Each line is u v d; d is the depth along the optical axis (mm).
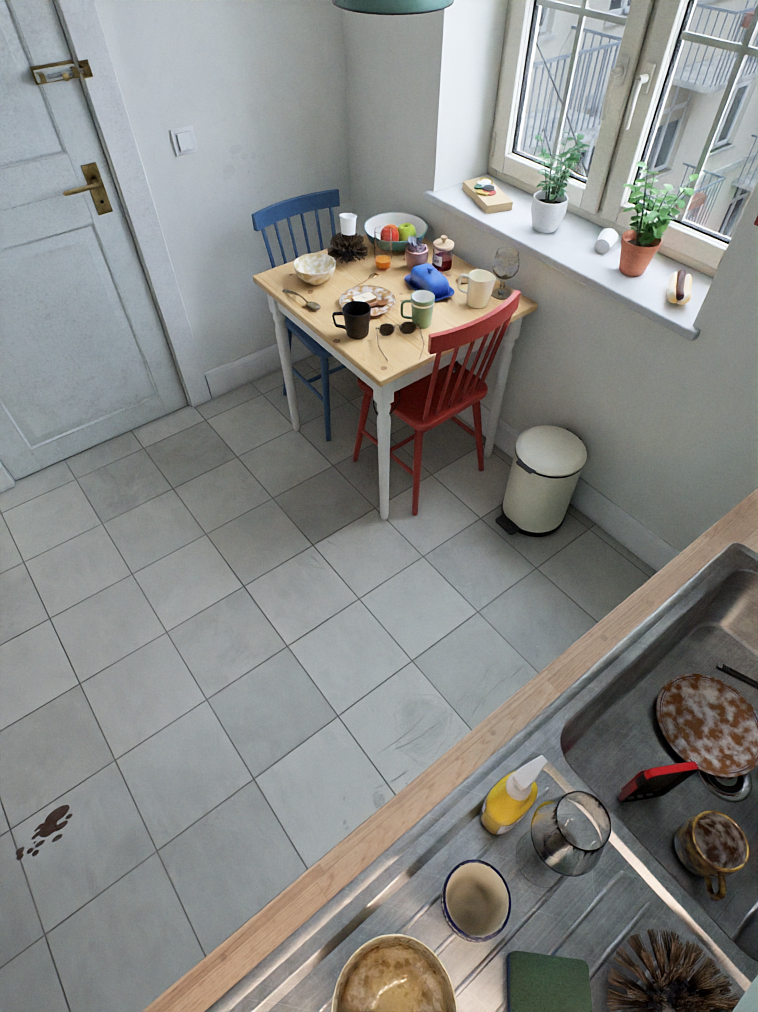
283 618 2062
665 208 1707
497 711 946
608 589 2139
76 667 1944
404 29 1949
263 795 1696
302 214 2347
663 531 2093
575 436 2114
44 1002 1403
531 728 925
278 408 2772
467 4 1828
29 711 1850
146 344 2456
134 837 1626
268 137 2245
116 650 1983
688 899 783
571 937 762
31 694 1886
